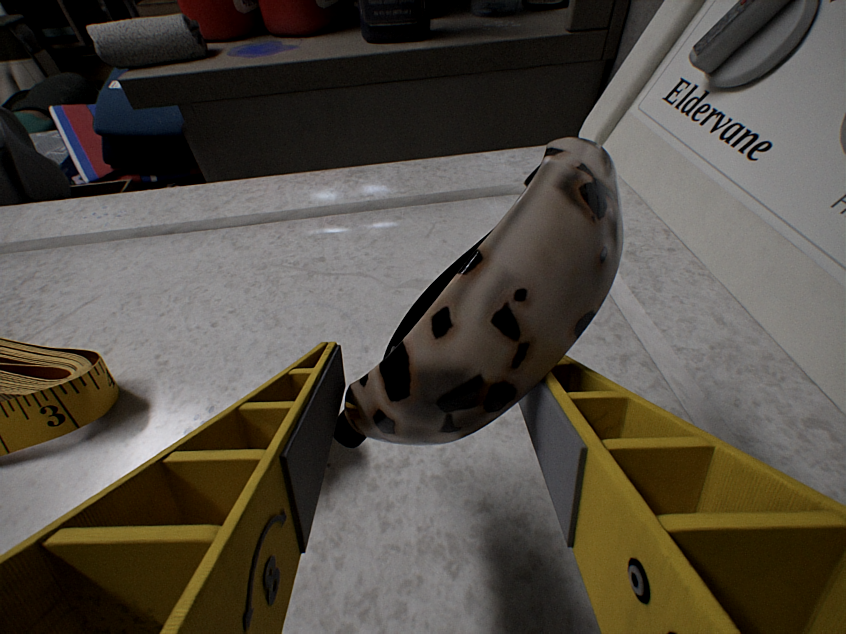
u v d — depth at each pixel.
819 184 0.178
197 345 0.201
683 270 0.219
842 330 0.164
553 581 0.127
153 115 0.699
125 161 0.708
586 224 0.077
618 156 0.289
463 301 0.075
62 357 0.174
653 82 0.271
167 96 0.554
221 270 0.239
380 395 0.085
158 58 0.556
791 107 0.194
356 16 0.690
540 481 0.148
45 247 0.276
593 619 0.120
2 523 0.149
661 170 0.254
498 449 0.156
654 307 0.202
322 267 0.235
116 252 0.257
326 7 0.611
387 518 0.142
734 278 0.204
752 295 0.195
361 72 0.560
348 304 0.214
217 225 0.279
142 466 0.060
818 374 0.168
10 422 0.159
